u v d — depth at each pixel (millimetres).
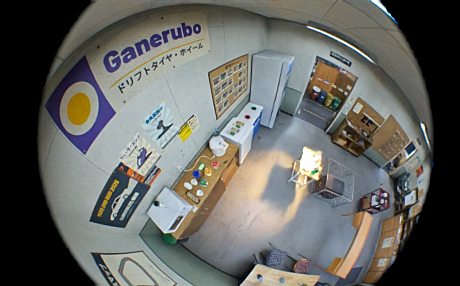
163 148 1063
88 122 297
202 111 1422
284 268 1168
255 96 2552
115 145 561
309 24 826
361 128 2013
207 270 1070
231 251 1503
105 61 259
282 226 1735
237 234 1710
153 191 1088
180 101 1038
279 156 2633
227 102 1866
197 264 1124
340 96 3371
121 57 348
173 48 658
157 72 660
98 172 428
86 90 217
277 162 2547
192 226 1319
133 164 762
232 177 2389
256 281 734
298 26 1430
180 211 1050
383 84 844
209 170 1492
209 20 745
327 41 1310
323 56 1635
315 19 631
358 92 1563
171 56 689
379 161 1899
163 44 562
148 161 923
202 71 1098
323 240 1363
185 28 613
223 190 2039
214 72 1256
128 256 398
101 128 408
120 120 552
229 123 2128
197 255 1418
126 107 565
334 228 1453
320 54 1647
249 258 1401
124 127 602
